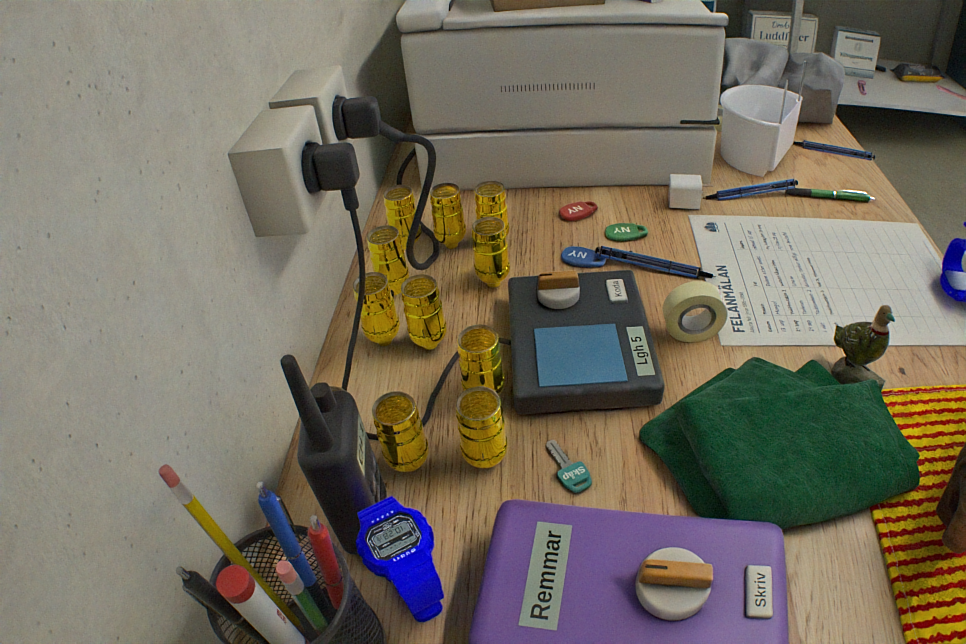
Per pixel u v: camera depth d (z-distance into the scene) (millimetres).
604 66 654
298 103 469
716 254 643
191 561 347
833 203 704
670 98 672
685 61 641
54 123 237
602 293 571
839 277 602
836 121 869
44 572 222
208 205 384
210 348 387
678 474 445
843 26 2465
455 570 417
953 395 472
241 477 422
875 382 465
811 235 657
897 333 537
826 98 812
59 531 236
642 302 600
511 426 505
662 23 616
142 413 311
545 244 680
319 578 387
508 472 473
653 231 683
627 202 729
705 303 524
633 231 676
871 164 771
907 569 368
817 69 834
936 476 418
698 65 642
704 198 723
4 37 199
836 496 403
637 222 698
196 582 277
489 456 451
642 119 693
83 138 259
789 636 355
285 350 508
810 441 427
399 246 597
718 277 616
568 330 538
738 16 2512
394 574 345
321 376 562
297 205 434
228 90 403
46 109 231
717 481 415
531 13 627
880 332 448
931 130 2416
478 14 678
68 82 243
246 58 427
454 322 600
